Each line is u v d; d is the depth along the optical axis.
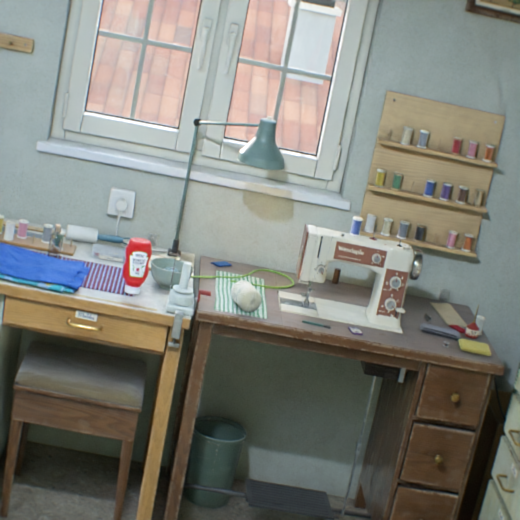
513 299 4.167
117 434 3.657
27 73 3.908
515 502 3.417
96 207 4.035
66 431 4.250
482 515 3.707
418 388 3.683
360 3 3.932
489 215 4.083
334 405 4.252
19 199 4.020
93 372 3.712
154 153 4.069
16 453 3.666
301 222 4.070
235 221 4.063
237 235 4.076
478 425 3.723
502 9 3.890
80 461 4.194
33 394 3.615
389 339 3.657
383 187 4.006
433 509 3.777
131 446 3.670
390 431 3.922
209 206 4.046
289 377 4.219
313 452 4.299
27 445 4.221
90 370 3.722
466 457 3.732
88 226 4.052
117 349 4.172
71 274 3.542
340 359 4.206
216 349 4.183
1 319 3.490
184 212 4.049
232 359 4.194
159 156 4.072
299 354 4.197
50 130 4.031
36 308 3.465
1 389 3.775
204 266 3.974
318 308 3.788
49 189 4.014
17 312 3.467
